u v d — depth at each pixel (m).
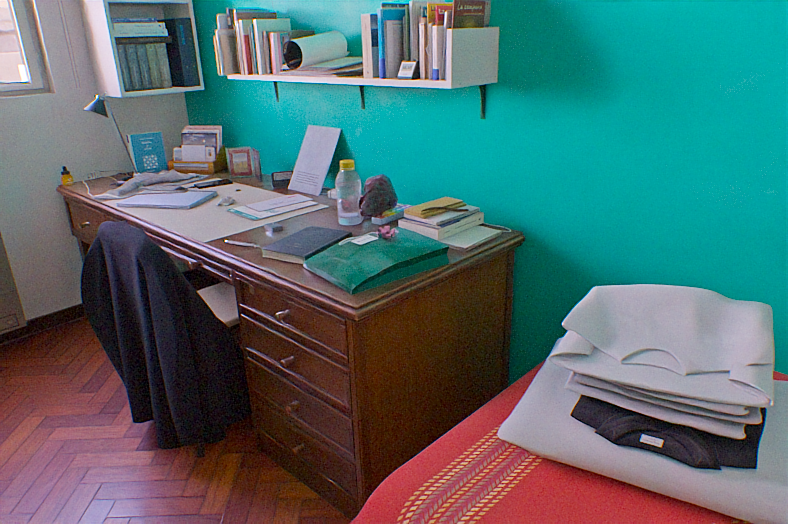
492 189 1.971
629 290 1.342
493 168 1.944
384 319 1.537
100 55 2.757
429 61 1.729
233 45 2.375
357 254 1.616
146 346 1.833
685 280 1.608
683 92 1.478
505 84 1.824
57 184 2.875
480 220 1.939
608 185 1.684
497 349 2.002
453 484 1.106
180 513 1.795
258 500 1.835
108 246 1.876
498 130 1.889
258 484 1.901
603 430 1.107
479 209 1.930
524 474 1.125
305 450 1.815
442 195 2.132
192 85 2.935
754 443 1.025
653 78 1.518
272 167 2.836
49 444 2.128
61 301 3.016
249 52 2.333
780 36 1.308
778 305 1.465
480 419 1.295
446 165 2.080
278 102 2.657
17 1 2.627
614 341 1.211
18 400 2.401
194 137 2.971
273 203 2.284
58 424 2.239
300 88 2.521
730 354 1.112
